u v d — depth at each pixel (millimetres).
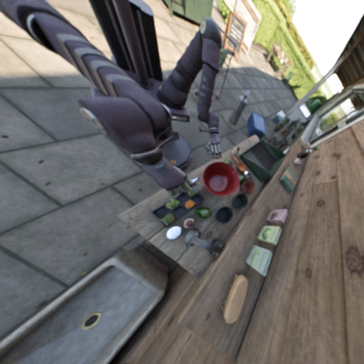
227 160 917
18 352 495
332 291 246
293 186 659
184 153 1356
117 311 673
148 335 576
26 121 903
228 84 2889
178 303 615
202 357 323
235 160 1023
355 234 297
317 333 214
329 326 212
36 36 207
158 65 679
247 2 3412
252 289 344
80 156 1009
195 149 1710
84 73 236
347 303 215
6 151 811
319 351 198
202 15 2758
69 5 1358
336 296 237
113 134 201
